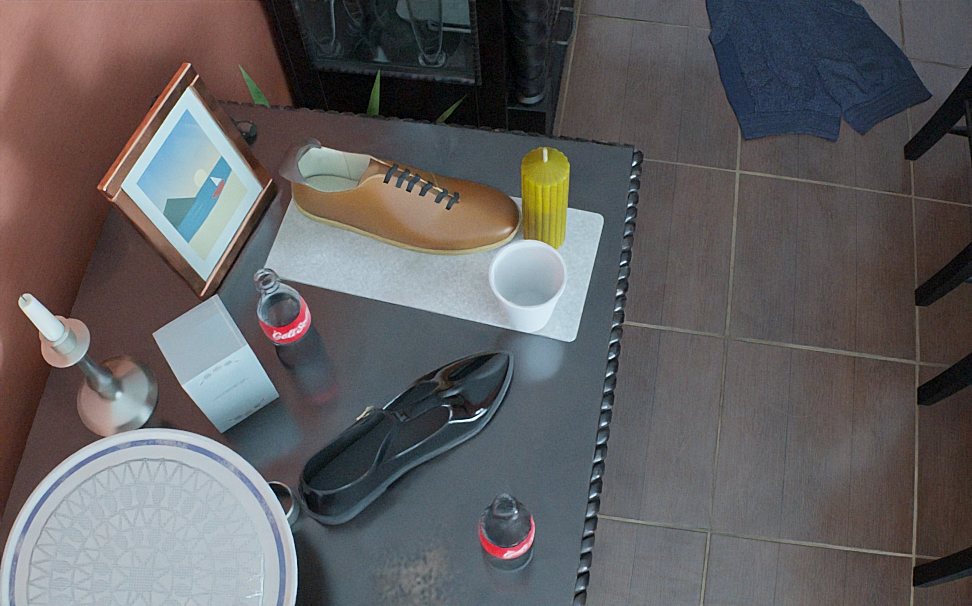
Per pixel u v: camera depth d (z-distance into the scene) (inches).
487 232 44.40
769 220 88.75
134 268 46.47
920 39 97.24
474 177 47.55
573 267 44.95
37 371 48.57
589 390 42.49
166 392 43.56
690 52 97.67
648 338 84.40
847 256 86.69
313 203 45.19
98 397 42.63
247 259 46.31
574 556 39.40
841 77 94.87
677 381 82.53
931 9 99.01
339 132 49.19
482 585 39.10
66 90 47.68
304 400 43.04
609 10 100.62
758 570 75.15
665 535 76.91
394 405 41.96
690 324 84.73
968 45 96.68
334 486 40.27
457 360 42.52
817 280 85.83
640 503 78.18
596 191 46.82
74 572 35.67
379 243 46.07
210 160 43.61
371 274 45.39
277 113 49.97
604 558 76.43
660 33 98.94
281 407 42.95
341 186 47.02
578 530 39.86
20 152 44.48
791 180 90.49
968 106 81.03
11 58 42.48
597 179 47.11
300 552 40.09
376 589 39.26
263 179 46.70
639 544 76.73
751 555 75.71
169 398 43.43
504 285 42.94
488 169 47.70
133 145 39.21
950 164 90.37
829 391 81.25
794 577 74.68
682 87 95.78
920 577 72.69
